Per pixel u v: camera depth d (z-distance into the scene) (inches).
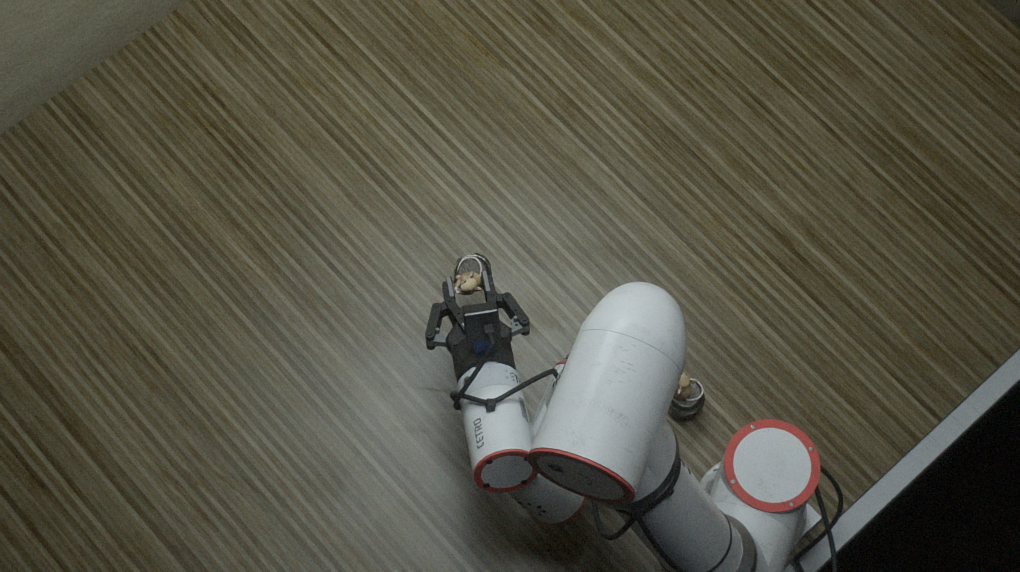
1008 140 101.52
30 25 99.01
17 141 100.32
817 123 101.72
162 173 99.69
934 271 98.18
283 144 100.55
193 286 97.00
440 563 91.16
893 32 104.22
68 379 94.74
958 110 102.23
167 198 99.08
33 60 101.60
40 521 91.65
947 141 101.42
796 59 103.37
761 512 83.66
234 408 94.27
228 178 99.64
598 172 100.22
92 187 99.26
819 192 99.98
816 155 100.91
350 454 93.38
